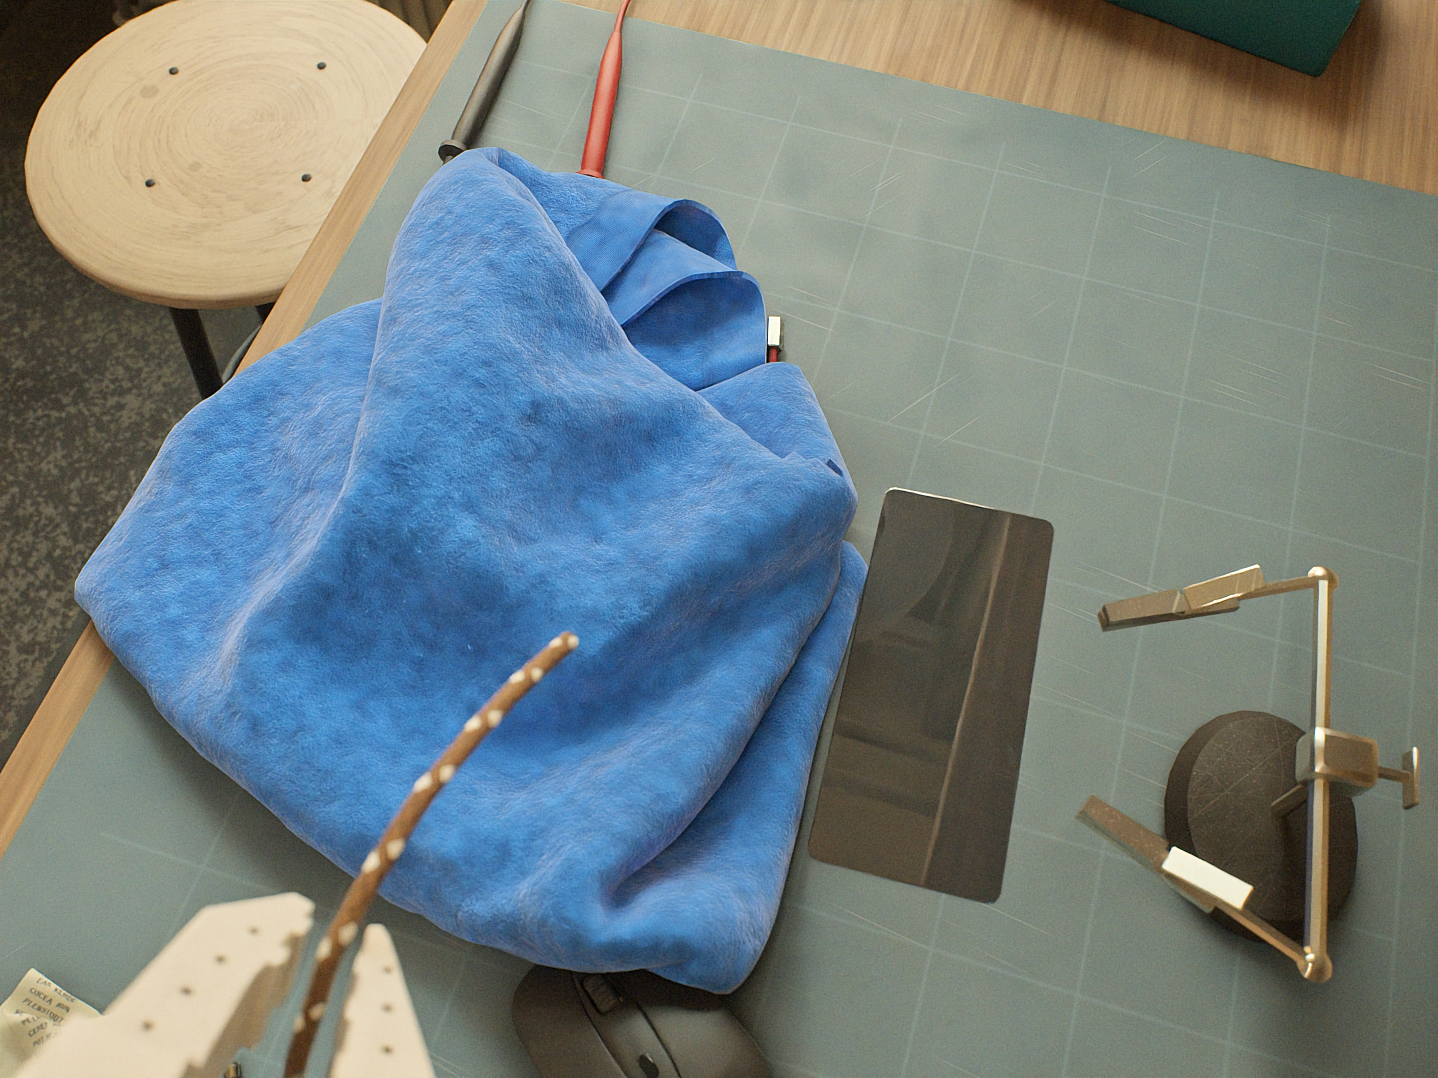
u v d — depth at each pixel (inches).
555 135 23.78
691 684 17.73
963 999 16.78
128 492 60.99
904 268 22.33
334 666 17.36
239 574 18.76
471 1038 16.57
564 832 15.84
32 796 18.16
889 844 17.69
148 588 18.61
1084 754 18.30
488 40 24.92
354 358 20.20
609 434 18.53
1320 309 21.90
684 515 18.22
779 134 23.77
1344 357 21.44
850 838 17.73
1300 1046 16.50
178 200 37.34
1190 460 20.53
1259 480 20.36
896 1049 16.50
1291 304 21.95
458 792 16.57
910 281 22.19
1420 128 23.93
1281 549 19.79
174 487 19.51
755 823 17.21
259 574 18.66
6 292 66.48
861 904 17.34
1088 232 22.68
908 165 23.42
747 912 15.87
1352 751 15.02
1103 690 18.74
